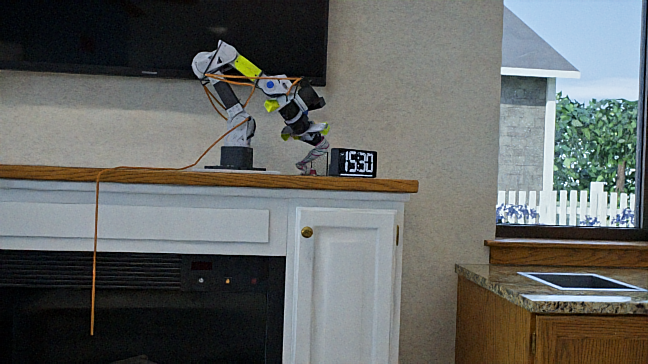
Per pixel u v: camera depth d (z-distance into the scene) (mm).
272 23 1750
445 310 1894
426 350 1888
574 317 1367
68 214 1422
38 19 1682
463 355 1815
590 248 1913
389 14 1874
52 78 1769
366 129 1867
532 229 2039
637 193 2114
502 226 2028
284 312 1482
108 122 1786
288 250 1482
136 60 1710
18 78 1759
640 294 1464
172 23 1721
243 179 1430
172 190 1433
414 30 1882
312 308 1473
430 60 1888
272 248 1478
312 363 1477
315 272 1478
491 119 1909
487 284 1611
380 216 1486
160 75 1718
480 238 1905
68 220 1422
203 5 1730
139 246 1444
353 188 1458
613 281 1639
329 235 1479
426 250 1887
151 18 1714
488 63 1907
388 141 1874
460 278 1870
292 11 1756
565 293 1439
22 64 1678
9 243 1414
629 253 1944
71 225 1422
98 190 1383
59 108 1772
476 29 1903
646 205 2084
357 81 1864
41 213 1415
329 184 1452
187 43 1725
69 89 1774
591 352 1374
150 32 1714
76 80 1776
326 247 1475
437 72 1890
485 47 1906
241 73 1598
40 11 1683
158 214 1443
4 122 1756
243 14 1741
